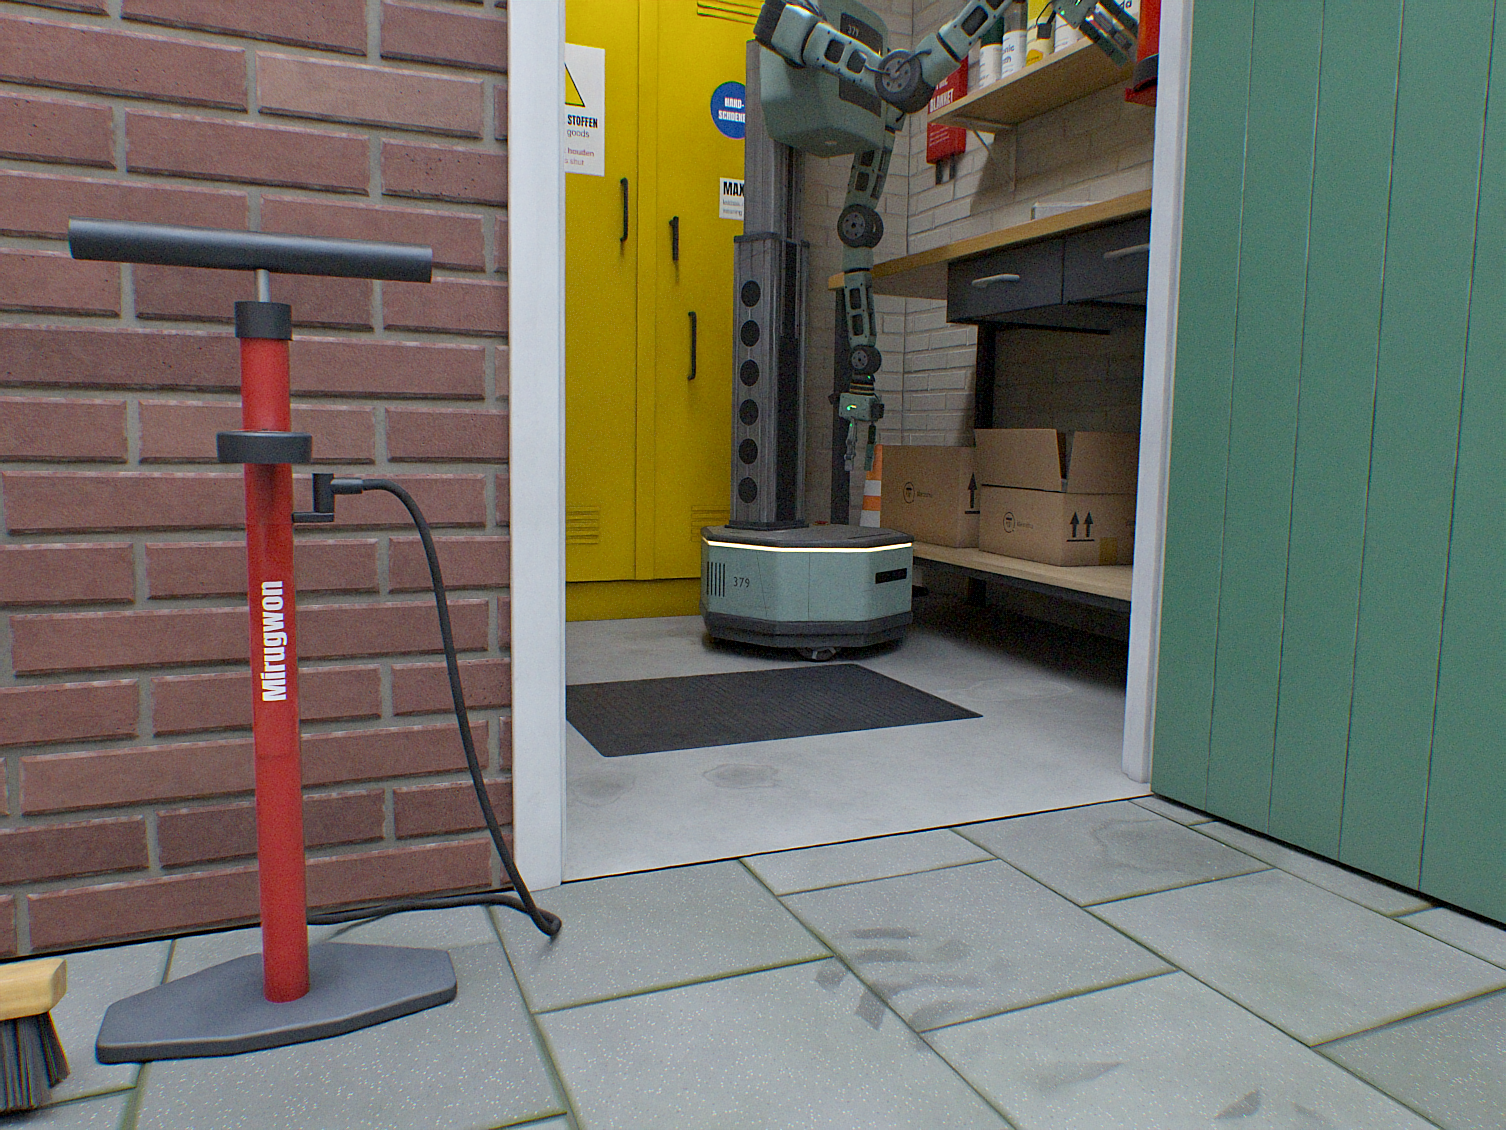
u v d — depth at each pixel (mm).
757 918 1133
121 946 1070
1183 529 1474
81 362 977
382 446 1093
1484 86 1110
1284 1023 940
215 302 1015
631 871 1247
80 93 958
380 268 882
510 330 1116
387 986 941
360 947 1011
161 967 1000
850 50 2151
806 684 2197
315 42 1025
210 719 1052
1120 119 2728
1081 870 1276
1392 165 1201
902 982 1004
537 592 1154
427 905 1132
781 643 2394
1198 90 1422
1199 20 1416
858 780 1599
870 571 2403
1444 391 1158
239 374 1029
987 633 2848
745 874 1248
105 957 1014
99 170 970
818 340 3601
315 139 1034
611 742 1748
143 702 1030
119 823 1030
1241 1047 902
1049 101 2885
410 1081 831
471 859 1171
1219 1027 933
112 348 985
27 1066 773
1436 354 1164
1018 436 2461
